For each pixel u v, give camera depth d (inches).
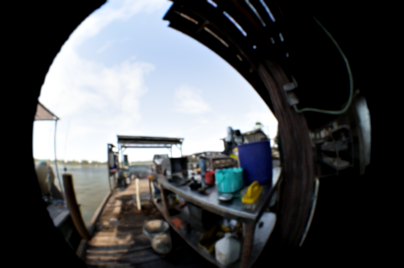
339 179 26.68
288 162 22.73
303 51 20.17
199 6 12.81
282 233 17.73
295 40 15.60
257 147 22.23
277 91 23.60
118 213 50.04
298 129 19.75
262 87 56.87
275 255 14.34
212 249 18.54
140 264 13.91
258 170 21.73
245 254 9.09
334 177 35.27
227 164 181.77
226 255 13.14
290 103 19.61
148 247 26.01
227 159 186.69
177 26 17.74
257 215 9.52
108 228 28.26
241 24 20.04
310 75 31.55
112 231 27.51
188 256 24.09
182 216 43.53
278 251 14.98
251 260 11.96
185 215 44.62
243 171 25.09
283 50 23.09
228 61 35.92
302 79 37.90
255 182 15.19
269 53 23.04
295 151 20.78
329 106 54.55
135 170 238.91
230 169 27.98
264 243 16.78
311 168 16.28
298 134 19.86
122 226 36.27
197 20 19.66
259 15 12.70
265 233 21.25
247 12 8.50
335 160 45.23
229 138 45.89
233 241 15.91
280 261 10.19
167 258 21.51
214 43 31.93
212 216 41.33
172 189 29.07
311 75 30.87
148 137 227.50
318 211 21.37
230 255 13.14
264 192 16.31
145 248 24.78
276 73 22.79
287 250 12.37
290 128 21.60
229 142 46.96
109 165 93.49
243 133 287.29
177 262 19.97
